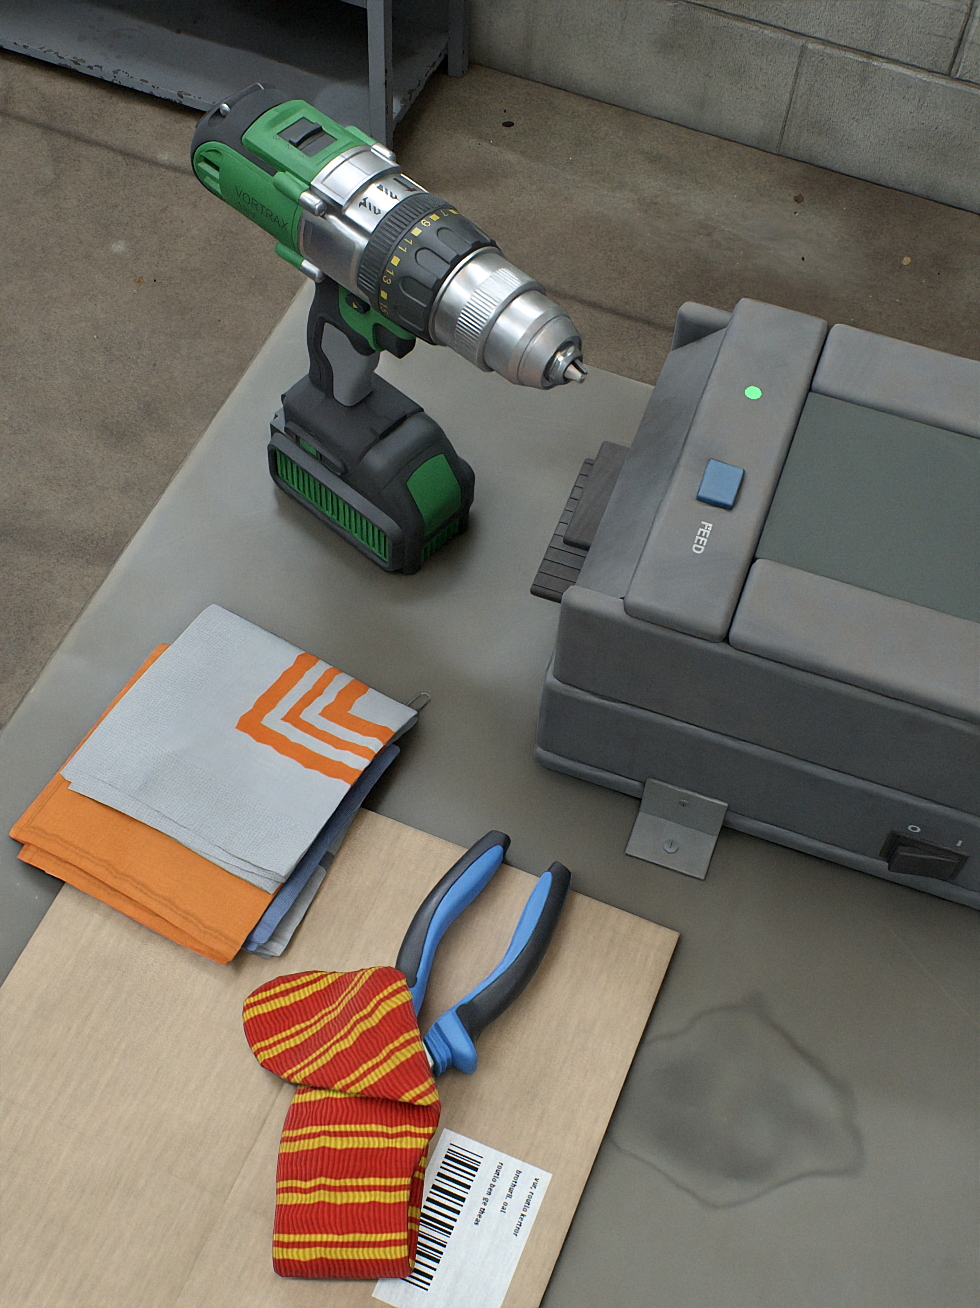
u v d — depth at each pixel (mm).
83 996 743
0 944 760
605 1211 704
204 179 765
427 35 2484
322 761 793
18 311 2228
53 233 2311
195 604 867
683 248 2339
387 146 2315
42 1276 677
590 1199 706
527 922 751
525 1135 716
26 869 781
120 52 2438
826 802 746
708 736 738
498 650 858
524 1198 701
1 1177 698
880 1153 722
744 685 694
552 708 762
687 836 801
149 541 889
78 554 2011
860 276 2321
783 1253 697
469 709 838
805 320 767
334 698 823
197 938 748
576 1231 699
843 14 2231
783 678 680
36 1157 703
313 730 806
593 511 771
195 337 2213
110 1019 738
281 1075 717
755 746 734
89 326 2217
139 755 792
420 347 973
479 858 770
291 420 861
